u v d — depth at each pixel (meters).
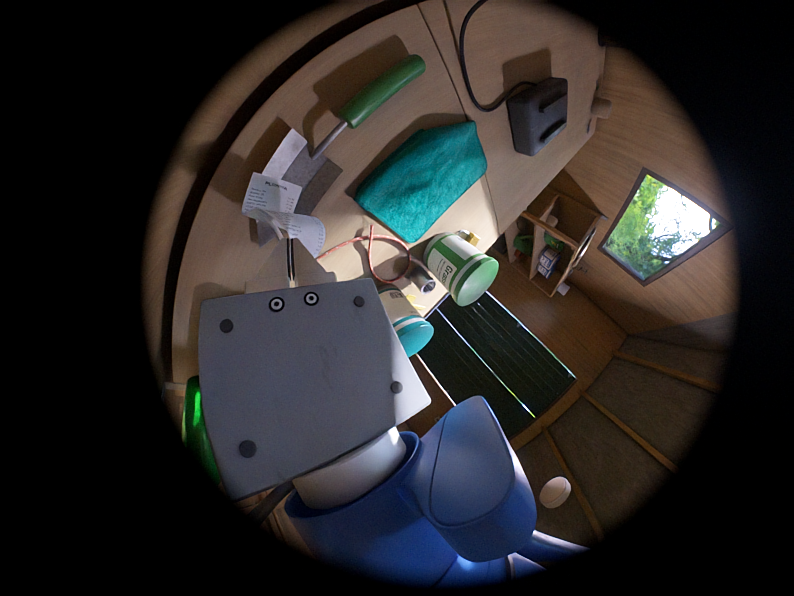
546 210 1.005
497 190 0.380
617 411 0.873
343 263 0.263
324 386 0.057
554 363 1.649
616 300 1.234
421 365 2.263
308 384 0.054
